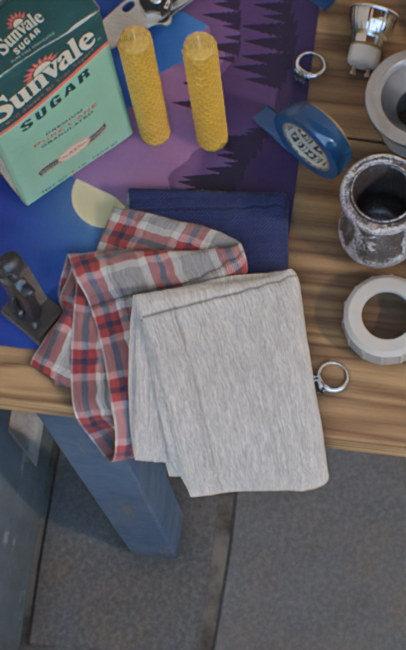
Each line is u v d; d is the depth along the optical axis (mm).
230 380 1011
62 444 1318
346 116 1087
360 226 976
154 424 1016
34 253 1066
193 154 1082
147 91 1004
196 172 1078
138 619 1855
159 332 1014
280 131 1062
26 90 941
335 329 1045
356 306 1028
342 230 1033
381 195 1047
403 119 1085
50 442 1905
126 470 1389
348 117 1087
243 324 1015
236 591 1861
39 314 1035
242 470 1027
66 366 1034
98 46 955
